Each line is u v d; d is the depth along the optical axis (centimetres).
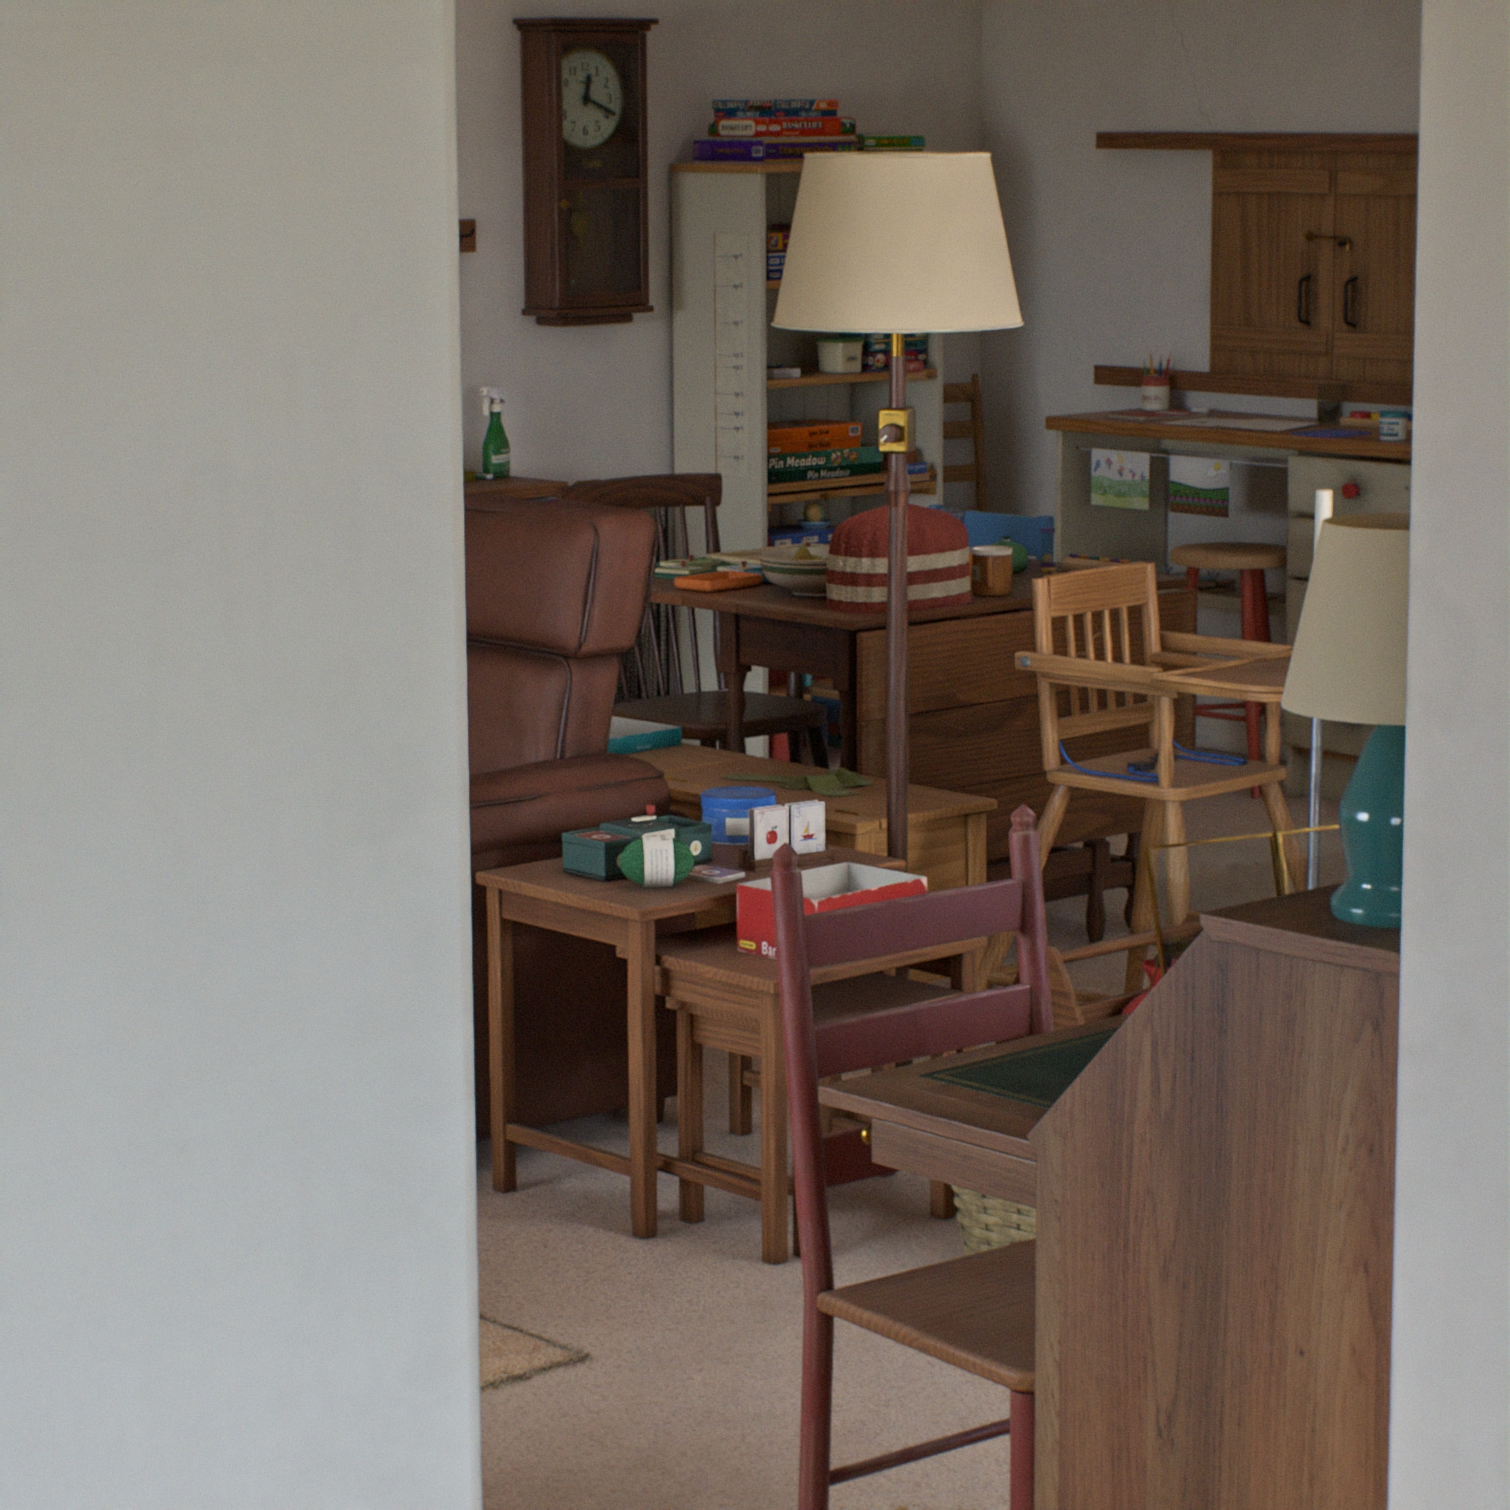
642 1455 503.1
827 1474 429.0
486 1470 497.9
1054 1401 362.4
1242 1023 339.5
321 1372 184.9
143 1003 175.6
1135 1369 354.1
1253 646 683.2
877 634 742.7
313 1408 184.9
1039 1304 362.4
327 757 180.8
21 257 166.8
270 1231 181.9
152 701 174.0
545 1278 578.4
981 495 1079.7
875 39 1045.9
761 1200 584.2
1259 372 1008.5
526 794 632.3
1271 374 1005.6
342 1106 183.9
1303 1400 339.3
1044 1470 364.4
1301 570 952.3
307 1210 183.2
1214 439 967.0
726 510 1000.2
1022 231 1069.5
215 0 171.8
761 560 778.1
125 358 170.9
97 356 169.9
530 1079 637.6
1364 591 328.2
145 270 171.0
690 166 993.9
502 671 666.9
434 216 181.2
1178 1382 350.2
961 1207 581.7
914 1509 483.3
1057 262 1061.1
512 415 978.6
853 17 1039.6
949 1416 517.2
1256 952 337.3
